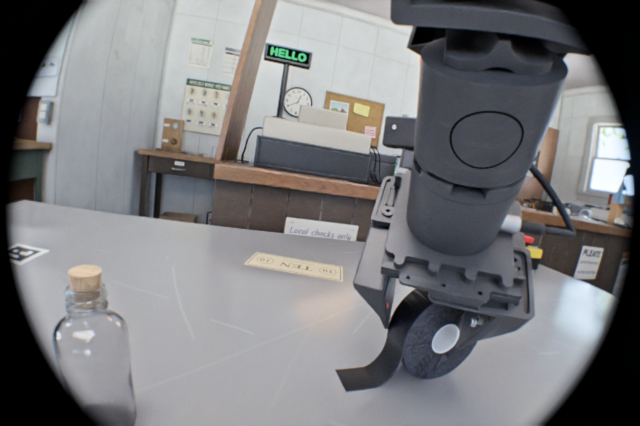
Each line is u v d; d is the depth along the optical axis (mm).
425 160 125
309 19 2596
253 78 1096
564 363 251
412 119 227
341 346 257
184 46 2413
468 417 182
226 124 763
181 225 576
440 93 98
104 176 1708
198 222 2724
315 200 747
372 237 202
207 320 263
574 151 3213
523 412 184
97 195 1648
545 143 3352
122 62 1679
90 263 326
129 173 2081
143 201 2190
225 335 245
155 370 185
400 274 160
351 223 781
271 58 870
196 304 287
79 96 1300
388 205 211
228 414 163
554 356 266
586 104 3025
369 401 192
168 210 2644
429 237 156
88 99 1390
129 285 297
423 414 183
